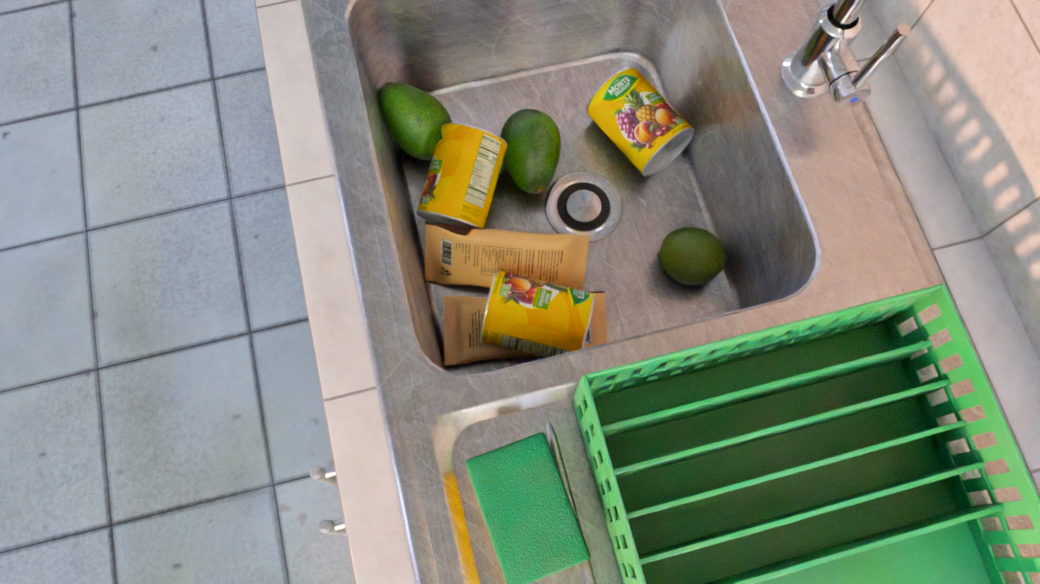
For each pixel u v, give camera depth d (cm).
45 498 142.0
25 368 149.9
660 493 61.4
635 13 91.0
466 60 91.5
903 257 68.2
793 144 71.7
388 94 85.9
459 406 63.4
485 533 60.8
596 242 89.0
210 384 149.4
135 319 153.5
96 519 141.0
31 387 148.7
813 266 68.6
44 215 160.5
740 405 63.7
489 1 83.6
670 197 91.0
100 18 176.7
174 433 146.3
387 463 62.0
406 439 62.4
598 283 87.4
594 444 57.0
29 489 142.5
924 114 73.0
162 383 149.4
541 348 76.8
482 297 86.7
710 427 63.1
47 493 142.3
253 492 143.0
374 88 85.9
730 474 61.9
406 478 61.3
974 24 63.8
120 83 171.1
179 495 142.6
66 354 150.9
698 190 91.1
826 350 65.4
